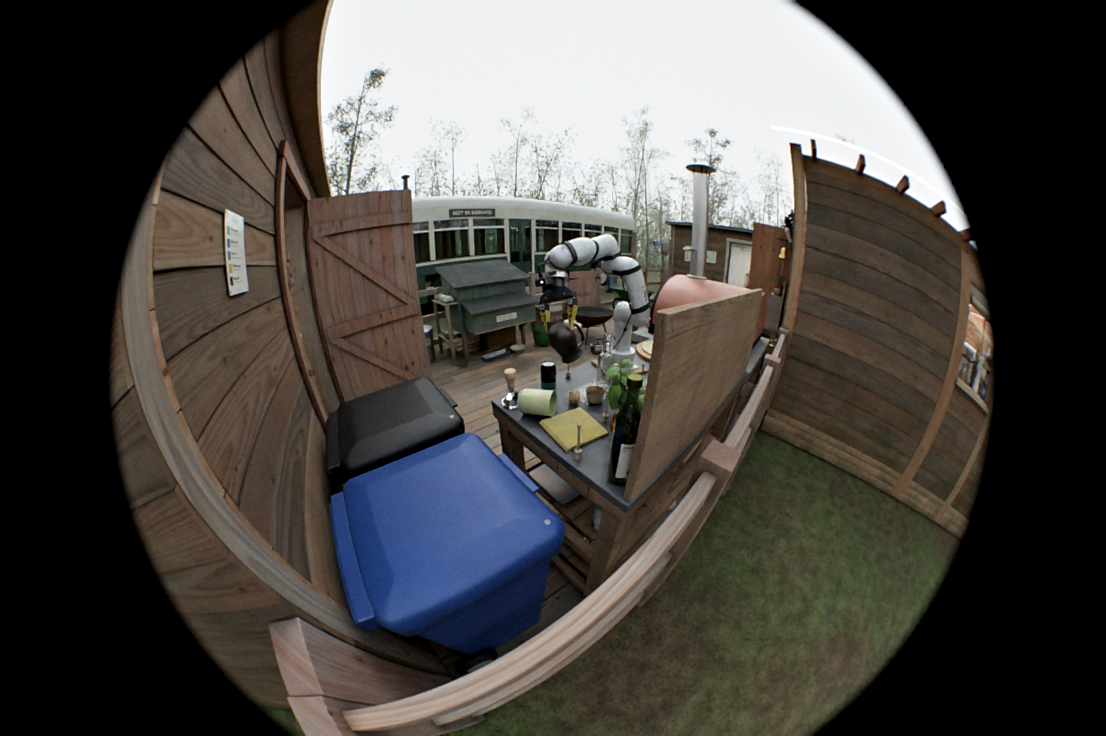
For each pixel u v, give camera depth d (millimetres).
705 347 550
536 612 786
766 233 2371
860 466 1229
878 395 1063
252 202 337
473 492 610
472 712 275
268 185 428
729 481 1454
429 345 3443
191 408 136
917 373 681
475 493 608
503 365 3452
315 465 705
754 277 2701
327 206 1207
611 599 331
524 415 887
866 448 1180
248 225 349
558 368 3356
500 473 683
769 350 2219
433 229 5146
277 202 538
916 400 700
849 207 882
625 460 574
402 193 1605
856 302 1117
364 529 474
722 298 566
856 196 781
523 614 704
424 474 652
